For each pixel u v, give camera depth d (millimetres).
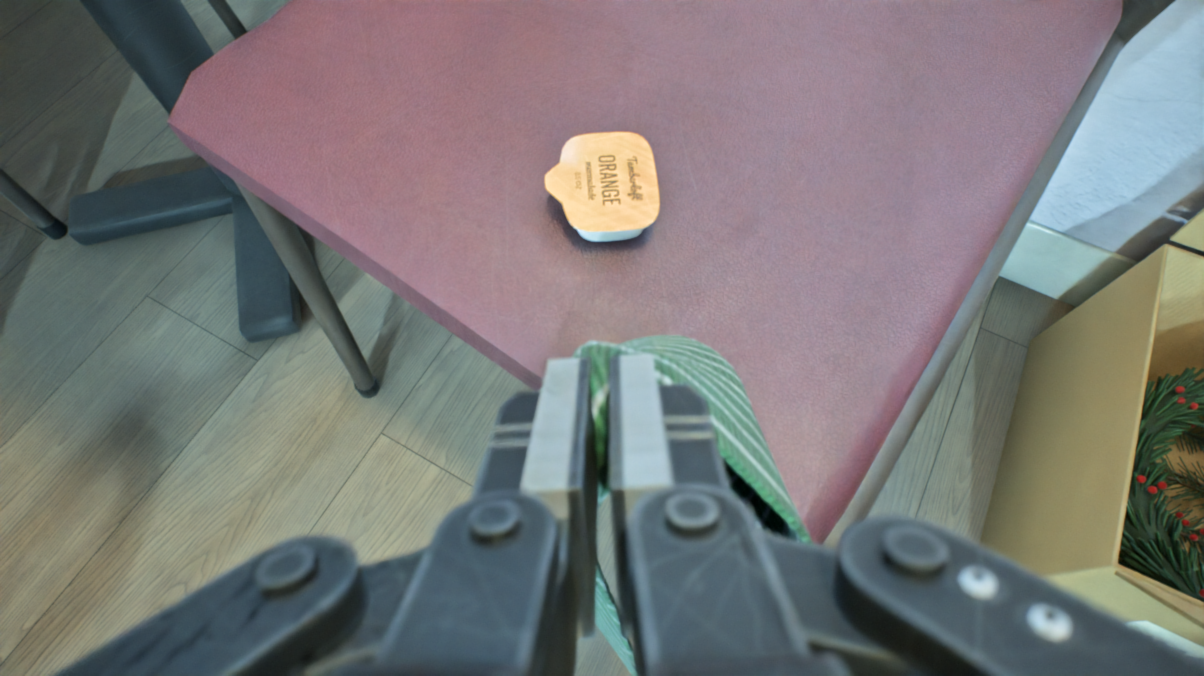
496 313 277
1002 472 685
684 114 319
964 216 291
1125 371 555
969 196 296
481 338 283
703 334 267
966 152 307
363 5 356
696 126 316
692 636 50
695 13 351
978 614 50
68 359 774
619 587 76
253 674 52
